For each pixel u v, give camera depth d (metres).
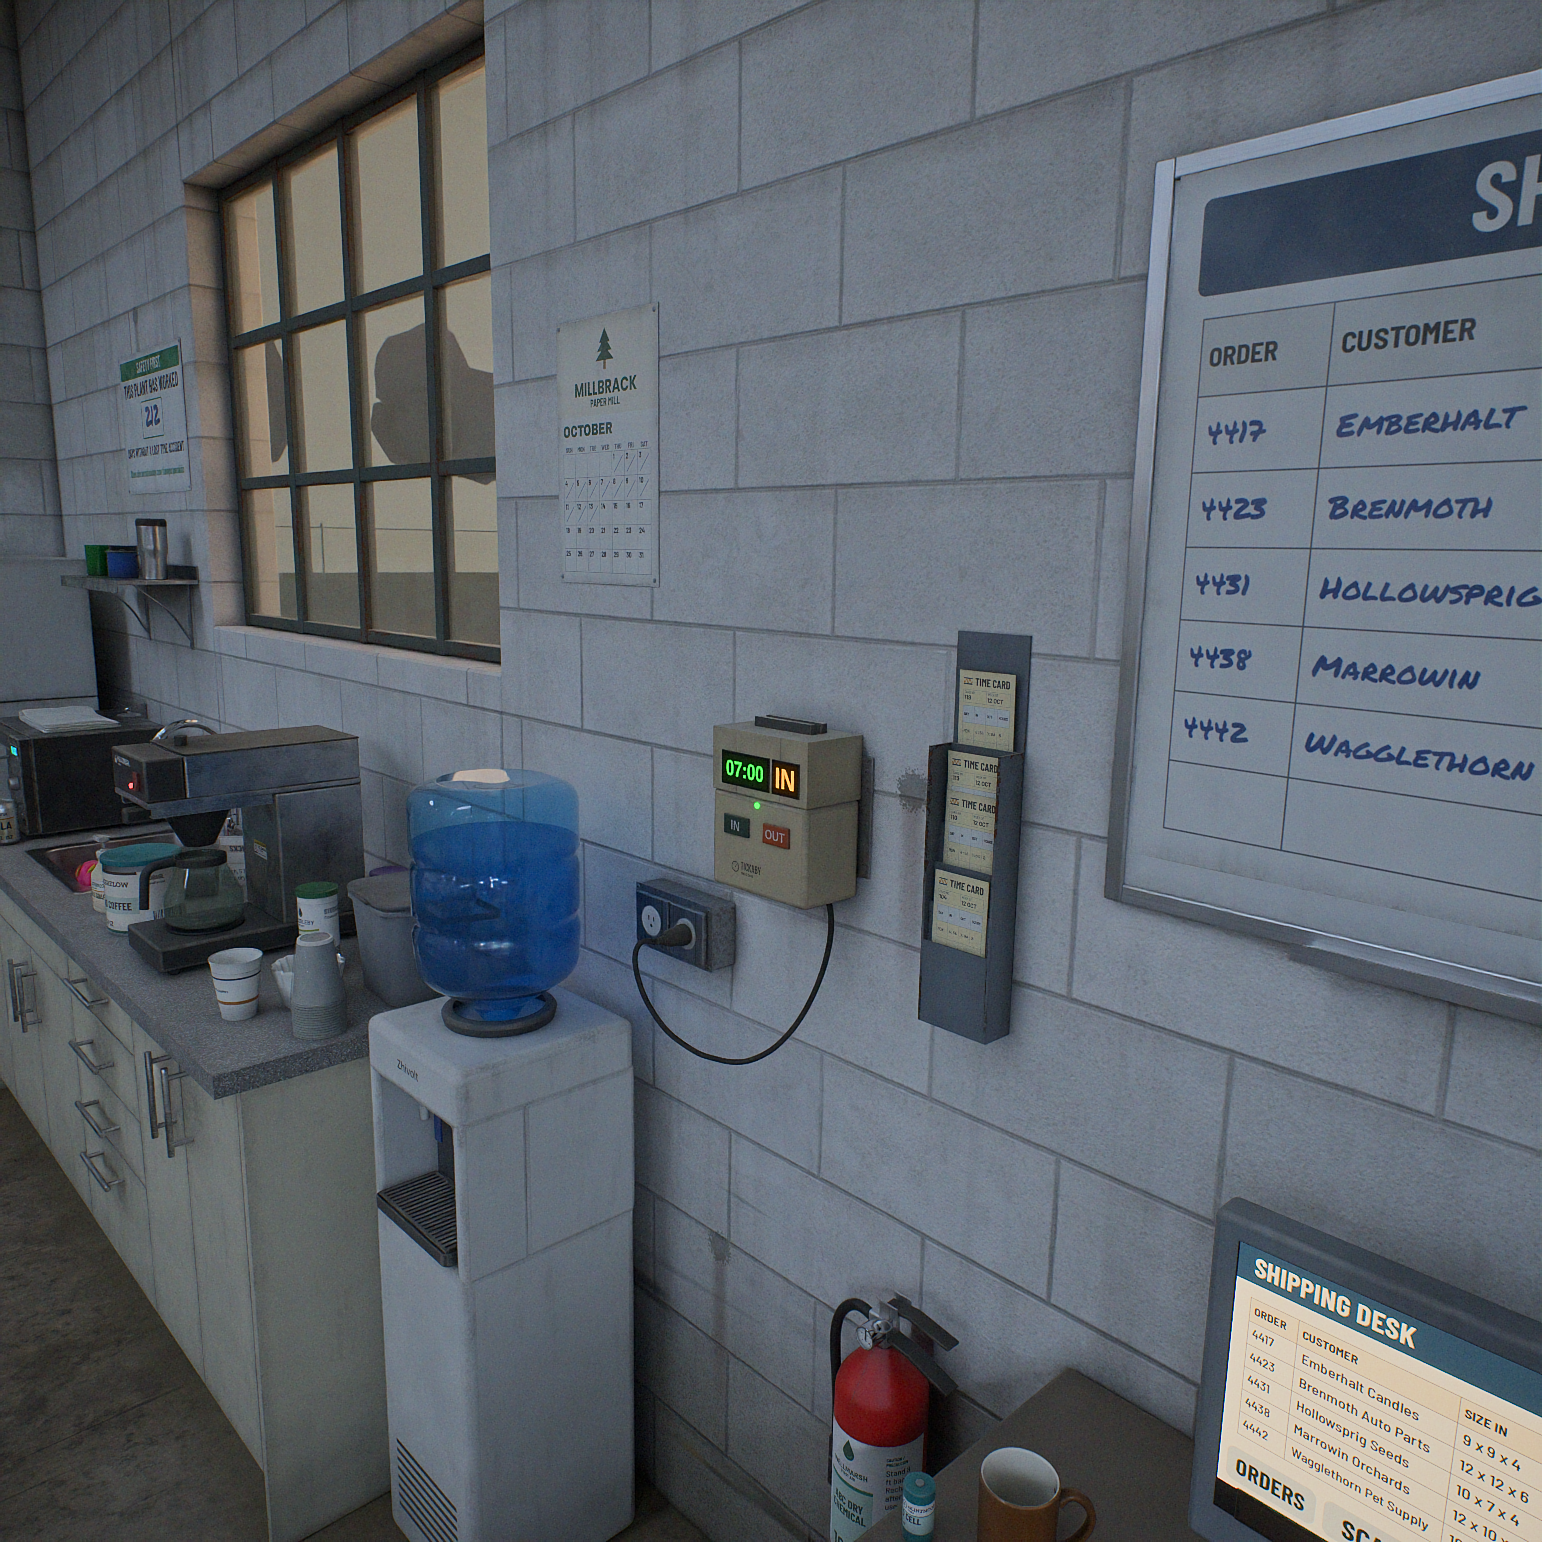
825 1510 1.863
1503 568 1.019
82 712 3.616
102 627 4.283
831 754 1.568
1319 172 1.090
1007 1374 1.556
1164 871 1.292
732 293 1.698
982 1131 1.539
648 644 1.937
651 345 1.840
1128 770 1.305
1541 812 1.020
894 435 1.512
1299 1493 1.015
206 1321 2.210
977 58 1.359
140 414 3.685
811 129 1.554
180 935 2.358
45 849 3.215
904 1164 1.649
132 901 2.510
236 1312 2.064
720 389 1.740
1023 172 1.333
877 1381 1.561
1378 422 1.078
